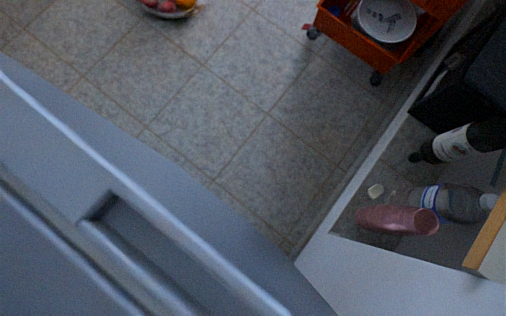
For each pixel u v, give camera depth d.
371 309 0.373
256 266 0.211
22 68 0.267
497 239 0.265
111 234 0.154
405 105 0.953
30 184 0.147
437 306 0.283
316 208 0.969
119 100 1.029
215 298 0.157
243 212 0.958
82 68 1.051
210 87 1.052
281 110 1.041
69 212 0.145
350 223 0.766
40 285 0.136
